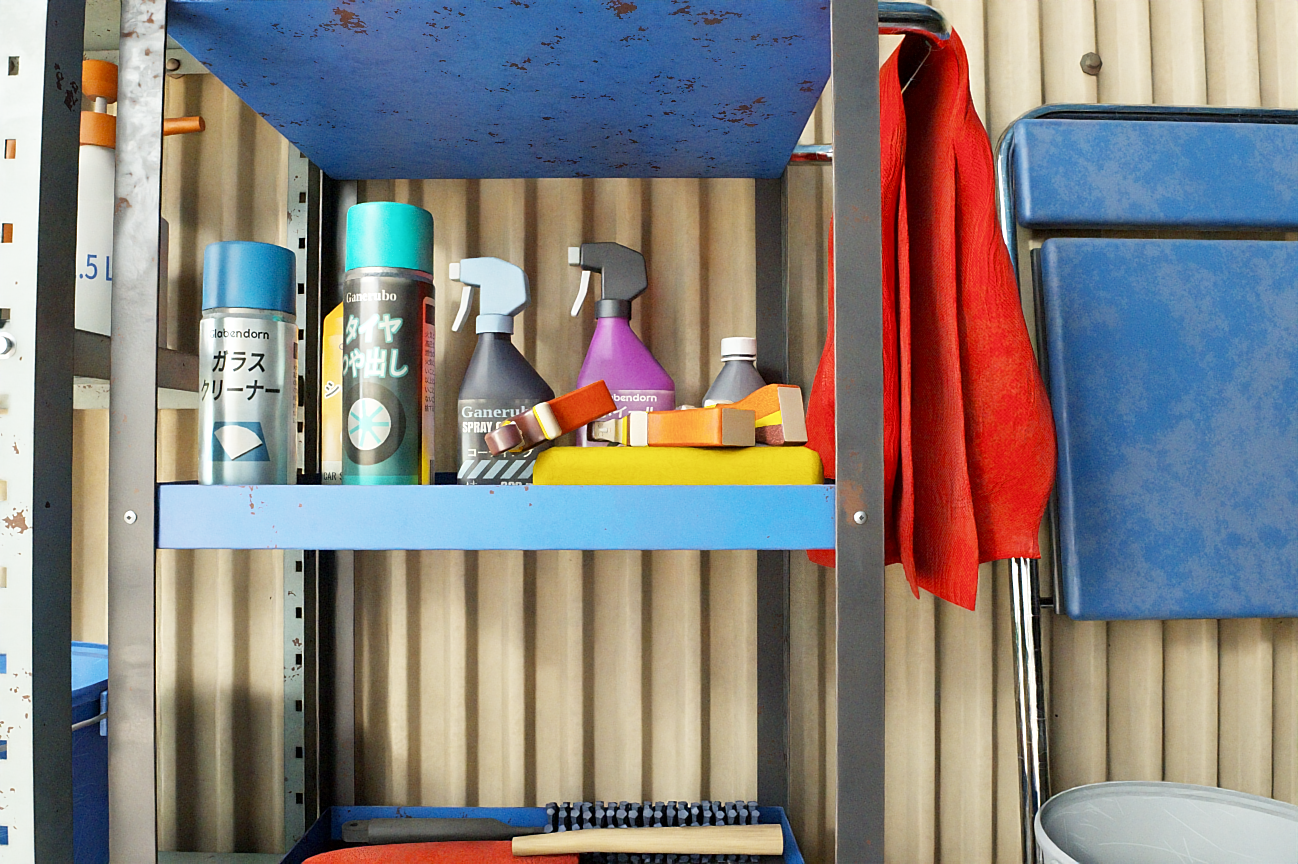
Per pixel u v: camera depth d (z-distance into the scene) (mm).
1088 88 956
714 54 629
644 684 944
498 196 969
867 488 535
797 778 946
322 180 890
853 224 539
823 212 969
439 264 967
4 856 488
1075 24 964
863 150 540
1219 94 975
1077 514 848
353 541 537
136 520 533
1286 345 873
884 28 588
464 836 849
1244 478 853
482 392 821
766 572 909
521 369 827
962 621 959
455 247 949
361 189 962
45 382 504
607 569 960
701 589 944
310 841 843
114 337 535
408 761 939
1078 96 962
